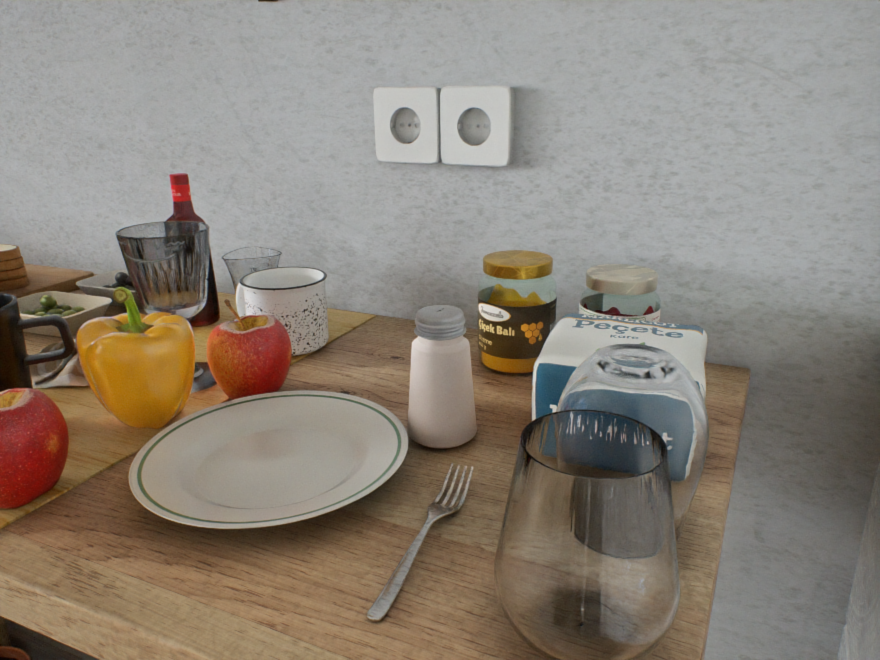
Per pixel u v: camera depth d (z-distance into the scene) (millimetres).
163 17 886
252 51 845
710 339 715
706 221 682
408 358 741
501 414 614
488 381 681
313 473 513
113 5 915
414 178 804
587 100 695
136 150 977
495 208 772
